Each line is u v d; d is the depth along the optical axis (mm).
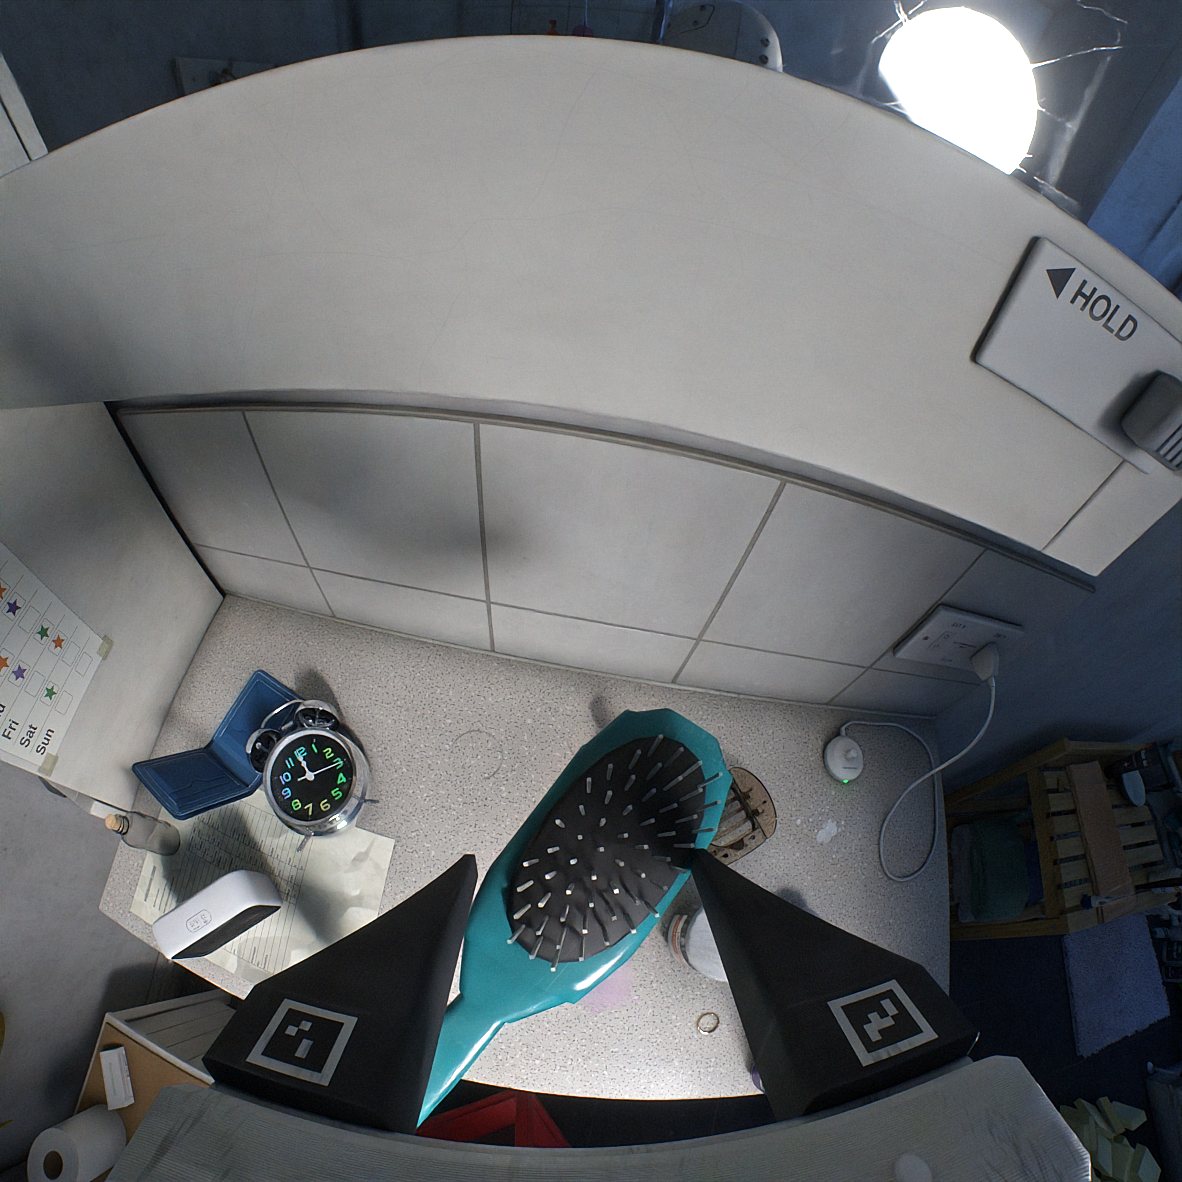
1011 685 457
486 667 530
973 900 622
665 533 352
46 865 438
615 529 357
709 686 531
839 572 350
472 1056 109
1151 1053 559
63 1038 368
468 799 443
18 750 217
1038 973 830
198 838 361
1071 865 424
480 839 420
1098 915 364
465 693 510
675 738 172
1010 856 634
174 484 379
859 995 63
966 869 687
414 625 522
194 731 430
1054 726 544
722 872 130
